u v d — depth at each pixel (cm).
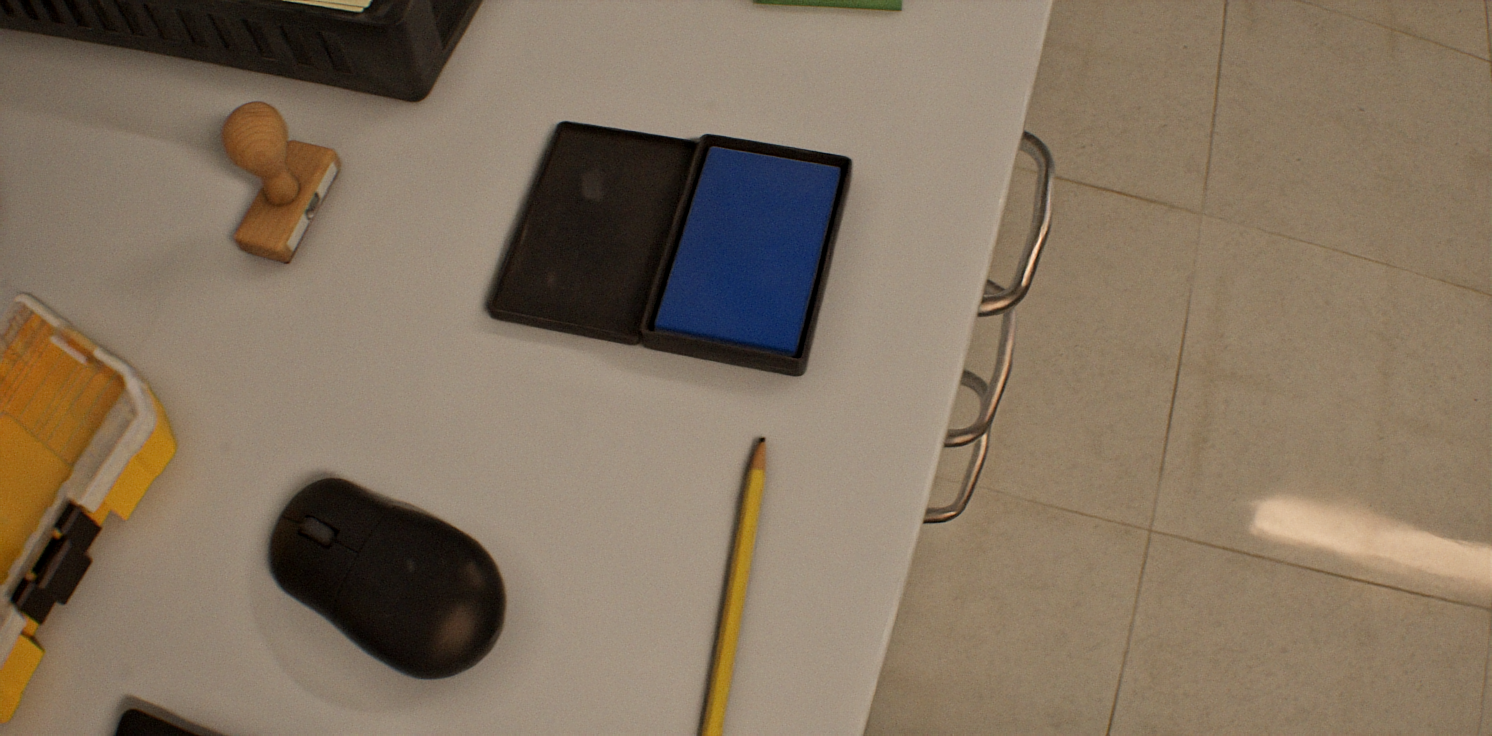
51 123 65.5
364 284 59.7
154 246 61.0
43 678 49.9
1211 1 166.1
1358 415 136.1
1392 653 122.7
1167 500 131.8
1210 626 125.0
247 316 58.9
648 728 49.6
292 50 63.4
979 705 121.9
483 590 49.3
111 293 59.7
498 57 66.3
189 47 65.6
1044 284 144.7
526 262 59.7
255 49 64.0
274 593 52.2
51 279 60.2
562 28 67.2
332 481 52.0
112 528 53.6
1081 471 133.7
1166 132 155.1
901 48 66.1
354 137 64.0
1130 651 124.1
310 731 49.3
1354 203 149.9
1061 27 163.5
